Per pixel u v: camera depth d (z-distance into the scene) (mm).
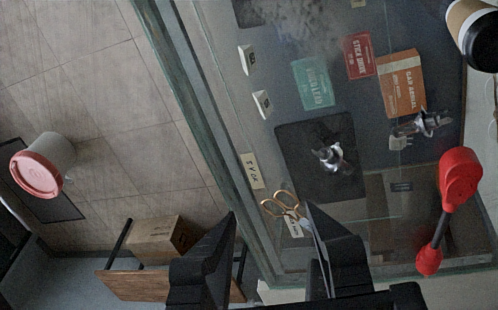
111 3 1399
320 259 216
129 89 1673
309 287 682
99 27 1478
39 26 1506
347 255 173
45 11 1453
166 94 1662
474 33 305
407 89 798
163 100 1688
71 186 2229
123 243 2561
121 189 2159
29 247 2627
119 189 2162
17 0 1431
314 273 701
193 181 2012
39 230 2676
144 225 2255
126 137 1875
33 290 2561
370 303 153
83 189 2225
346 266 173
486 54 314
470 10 325
